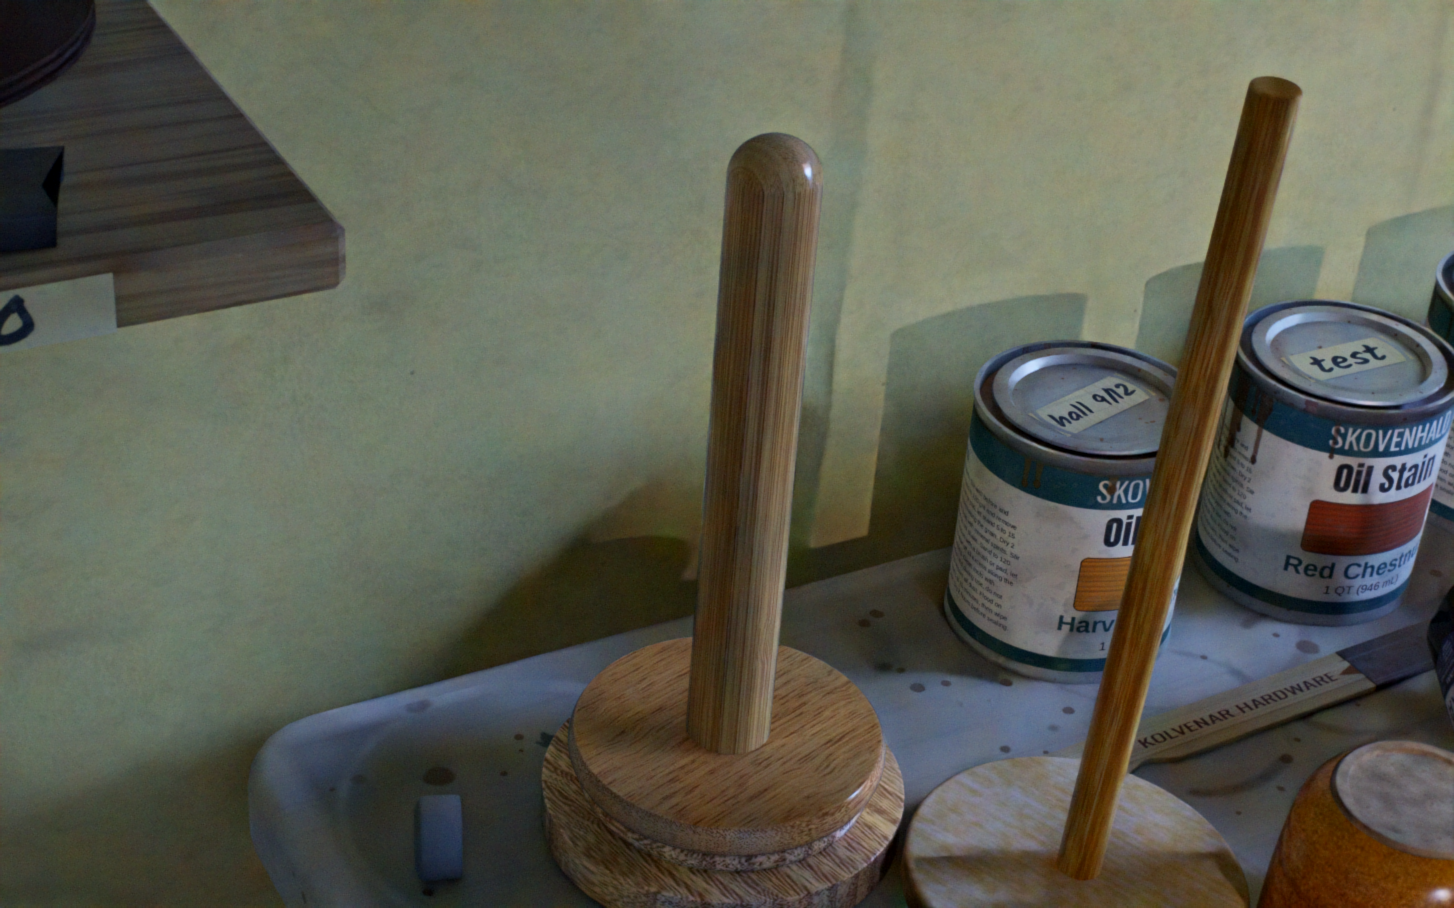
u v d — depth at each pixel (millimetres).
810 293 879
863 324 1150
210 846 1114
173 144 662
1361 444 1117
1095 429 1082
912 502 1228
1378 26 1221
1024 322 1203
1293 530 1148
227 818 1110
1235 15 1169
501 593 1124
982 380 1112
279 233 624
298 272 630
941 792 1009
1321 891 927
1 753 1030
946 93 1104
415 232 1001
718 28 1024
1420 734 1104
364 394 1029
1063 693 1111
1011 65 1115
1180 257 1235
